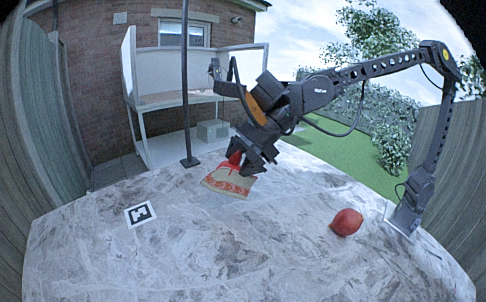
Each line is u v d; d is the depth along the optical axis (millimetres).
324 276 276
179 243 336
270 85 255
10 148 255
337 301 229
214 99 1464
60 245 271
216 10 1688
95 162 1946
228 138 2150
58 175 796
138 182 499
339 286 254
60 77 872
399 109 3080
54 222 320
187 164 574
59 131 926
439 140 185
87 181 1501
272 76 246
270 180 538
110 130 1894
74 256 261
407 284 210
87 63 1178
